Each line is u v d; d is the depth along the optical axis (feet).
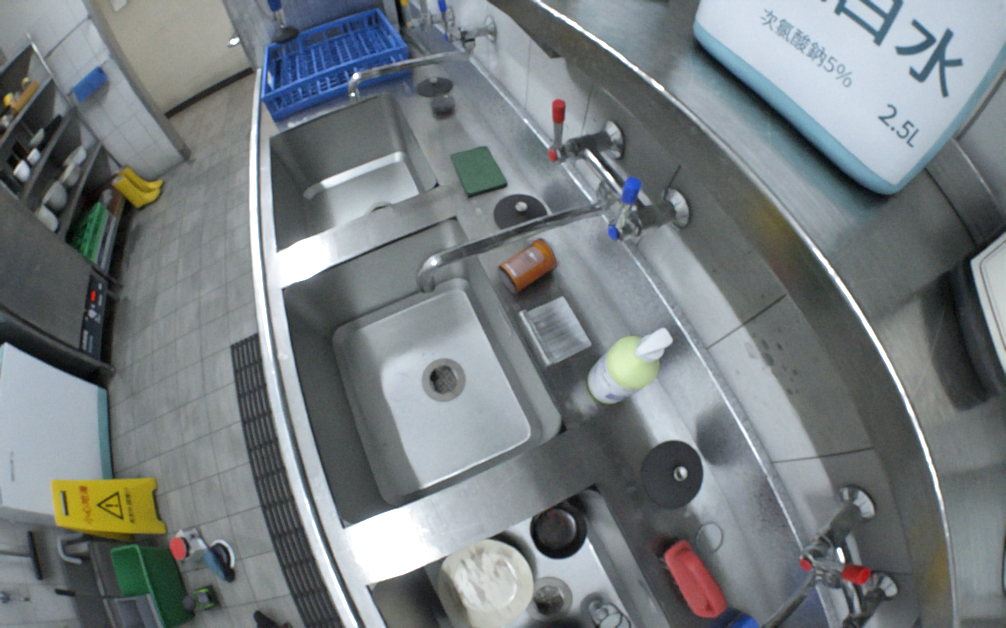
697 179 0.438
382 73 2.125
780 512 1.231
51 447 2.449
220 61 7.878
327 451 1.912
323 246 2.376
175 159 6.804
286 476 4.085
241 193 6.352
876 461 0.770
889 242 0.319
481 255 2.347
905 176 0.297
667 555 1.457
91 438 3.449
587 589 2.174
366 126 3.482
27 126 2.862
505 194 2.587
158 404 4.353
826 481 1.012
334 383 2.577
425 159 2.834
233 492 3.905
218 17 6.709
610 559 2.198
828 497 1.006
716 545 1.552
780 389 1.182
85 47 3.031
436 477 2.552
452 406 2.804
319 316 2.685
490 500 1.699
